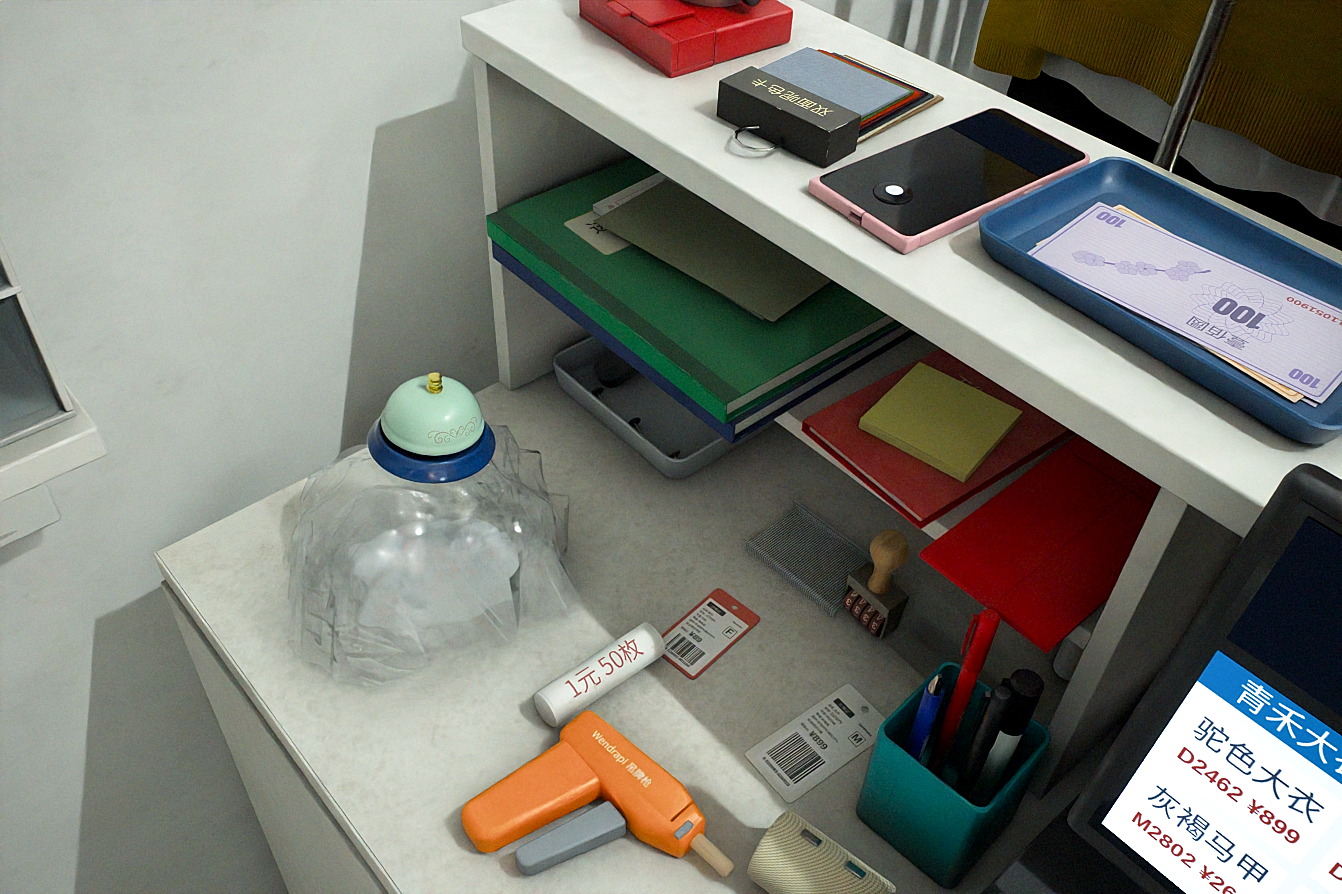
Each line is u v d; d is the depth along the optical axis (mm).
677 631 829
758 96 674
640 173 909
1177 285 580
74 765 1057
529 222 854
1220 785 475
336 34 837
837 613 847
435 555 778
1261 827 467
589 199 880
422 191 966
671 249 821
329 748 753
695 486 936
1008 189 636
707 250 821
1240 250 607
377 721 769
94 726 1047
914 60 768
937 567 668
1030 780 691
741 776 748
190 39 768
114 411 884
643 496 926
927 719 653
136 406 894
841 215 628
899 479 709
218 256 871
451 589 813
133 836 1165
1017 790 672
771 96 674
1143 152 1211
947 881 688
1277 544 435
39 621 944
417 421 739
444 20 891
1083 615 644
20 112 722
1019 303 575
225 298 895
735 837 717
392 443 762
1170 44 1058
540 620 833
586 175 930
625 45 766
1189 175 1187
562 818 723
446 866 698
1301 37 961
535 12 804
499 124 842
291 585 786
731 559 881
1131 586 602
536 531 837
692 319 776
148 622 1023
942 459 712
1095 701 677
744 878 698
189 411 930
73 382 847
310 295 947
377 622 782
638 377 1026
